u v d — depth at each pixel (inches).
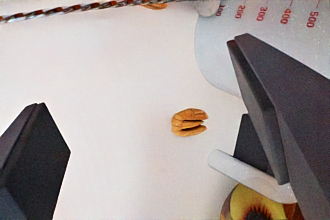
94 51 7.99
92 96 8.26
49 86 7.58
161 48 9.04
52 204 3.06
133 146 9.32
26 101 7.35
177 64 9.47
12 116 7.25
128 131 9.11
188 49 9.55
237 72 3.13
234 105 11.20
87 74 8.04
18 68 7.06
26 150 2.93
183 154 10.45
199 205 11.49
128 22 8.30
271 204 11.97
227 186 12.09
